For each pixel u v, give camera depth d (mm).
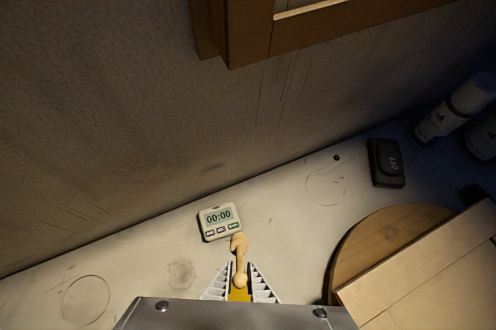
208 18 206
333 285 486
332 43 317
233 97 325
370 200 600
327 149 651
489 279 444
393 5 230
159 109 288
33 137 248
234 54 201
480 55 564
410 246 454
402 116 712
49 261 517
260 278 198
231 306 133
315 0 203
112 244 536
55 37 182
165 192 484
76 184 343
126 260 524
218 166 484
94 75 220
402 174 605
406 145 666
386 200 602
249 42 197
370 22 237
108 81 230
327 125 538
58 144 269
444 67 536
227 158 471
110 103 252
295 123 465
